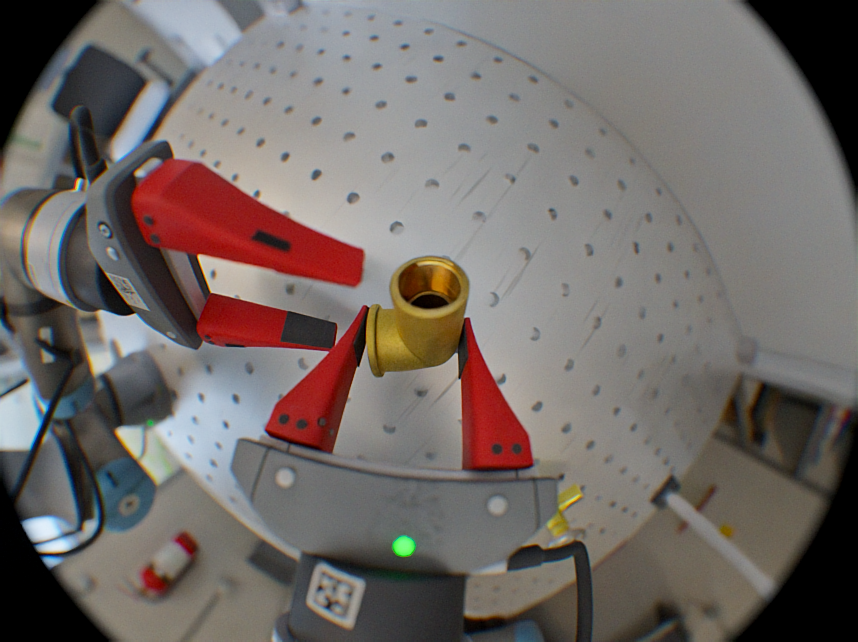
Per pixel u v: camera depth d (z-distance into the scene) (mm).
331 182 197
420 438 214
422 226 199
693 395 206
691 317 196
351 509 53
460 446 214
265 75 185
